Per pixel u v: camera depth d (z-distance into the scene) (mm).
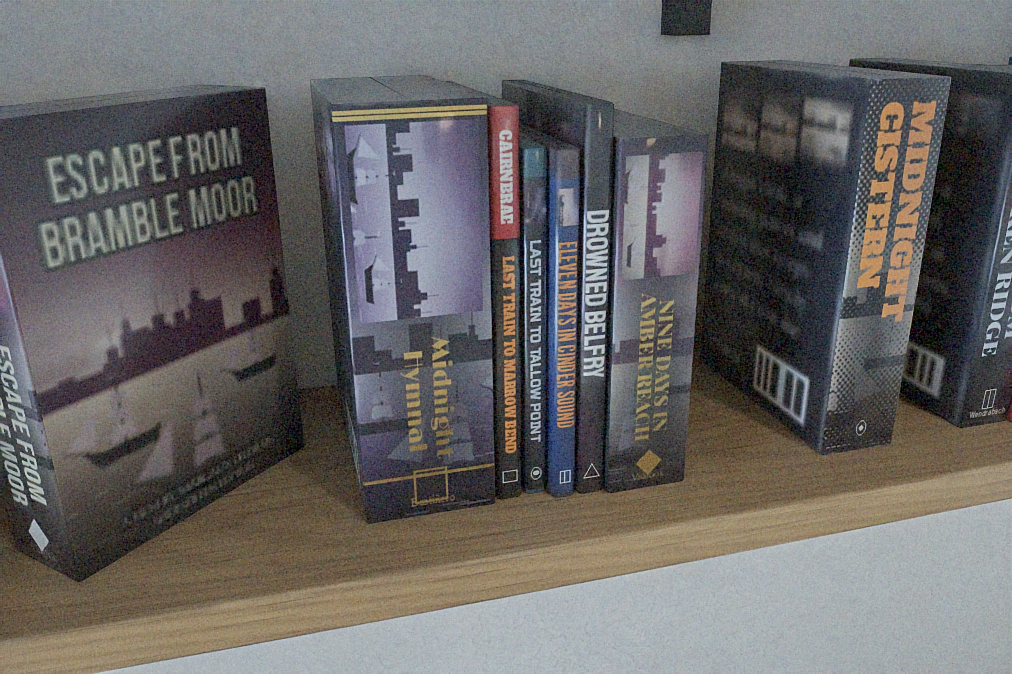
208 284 397
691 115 561
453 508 414
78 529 359
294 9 475
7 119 304
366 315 368
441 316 377
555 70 527
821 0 557
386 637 642
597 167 368
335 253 405
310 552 384
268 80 485
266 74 483
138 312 367
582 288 388
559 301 386
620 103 545
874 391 453
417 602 375
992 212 446
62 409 343
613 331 396
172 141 366
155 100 356
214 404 413
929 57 594
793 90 447
